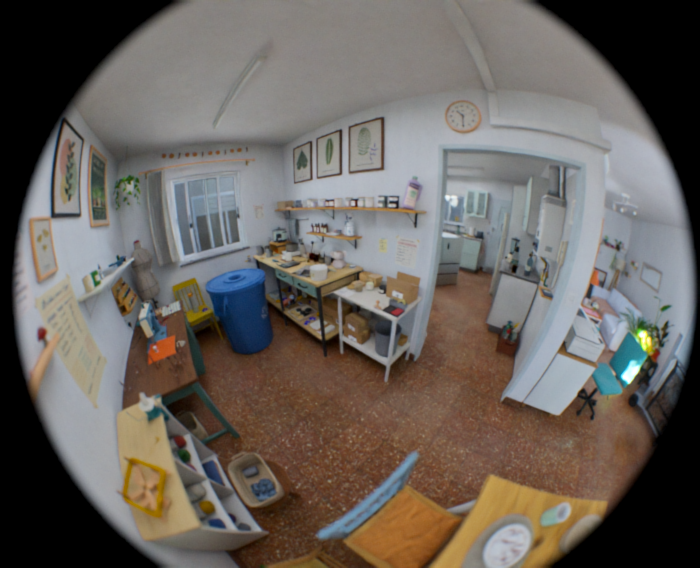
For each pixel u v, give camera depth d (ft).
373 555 0.934
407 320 6.279
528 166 6.726
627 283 5.194
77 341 0.922
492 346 6.907
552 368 3.271
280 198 8.819
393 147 4.592
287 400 5.053
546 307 4.239
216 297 5.472
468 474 2.790
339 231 6.864
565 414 3.185
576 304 2.649
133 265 3.994
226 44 1.017
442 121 3.445
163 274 5.706
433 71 2.268
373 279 6.142
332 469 3.284
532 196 5.036
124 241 4.039
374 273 6.452
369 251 6.464
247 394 5.057
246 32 0.911
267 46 1.423
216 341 7.188
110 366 1.745
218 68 1.568
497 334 7.589
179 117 2.661
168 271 5.855
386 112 4.229
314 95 3.590
